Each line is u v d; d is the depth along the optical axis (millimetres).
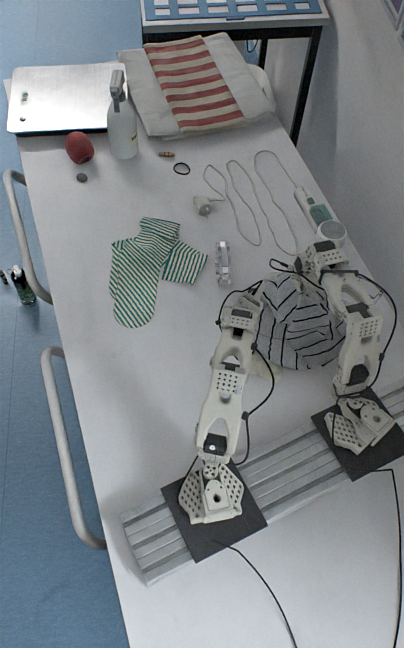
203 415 875
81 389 1130
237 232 1349
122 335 1196
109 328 1205
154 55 1652
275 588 943
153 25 1799
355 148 1780
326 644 900
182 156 1484
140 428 1088
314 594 938
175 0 1868
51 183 1428
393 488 1032
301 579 950
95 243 1327
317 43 1915
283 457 1019
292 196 1413
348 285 933
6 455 1948
